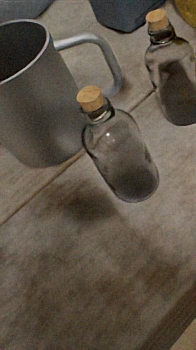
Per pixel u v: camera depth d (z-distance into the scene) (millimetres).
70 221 312
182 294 255
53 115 318
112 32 474
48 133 324
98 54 450
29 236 312
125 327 250
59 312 266
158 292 259
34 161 345
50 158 343
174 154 331
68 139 340
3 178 360
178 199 301
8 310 276
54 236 306
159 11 287
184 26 447
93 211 313
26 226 319
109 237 294
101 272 278
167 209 298
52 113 316
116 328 251
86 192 327
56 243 302
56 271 286
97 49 457
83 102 240
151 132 353
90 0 453
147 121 363
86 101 240
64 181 340
